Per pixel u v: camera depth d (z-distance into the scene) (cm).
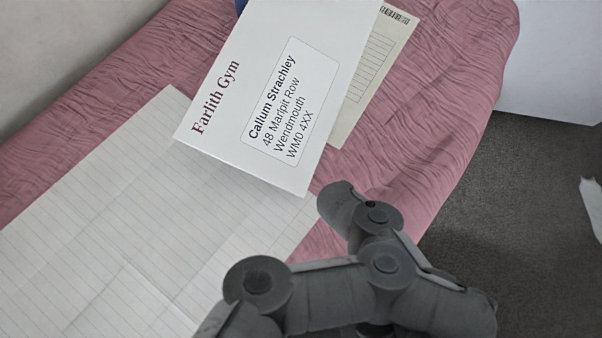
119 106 30.5
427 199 28.2
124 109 30.5
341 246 27.4
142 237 26.7
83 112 30.0
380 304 8.9
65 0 28.9
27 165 28.1
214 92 26.7
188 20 34.2
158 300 25.2
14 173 27.8
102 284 25.3
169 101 31.0
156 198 27.8
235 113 26.9
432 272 10.1
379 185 29.4
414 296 8.5
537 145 132.8
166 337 24.4
